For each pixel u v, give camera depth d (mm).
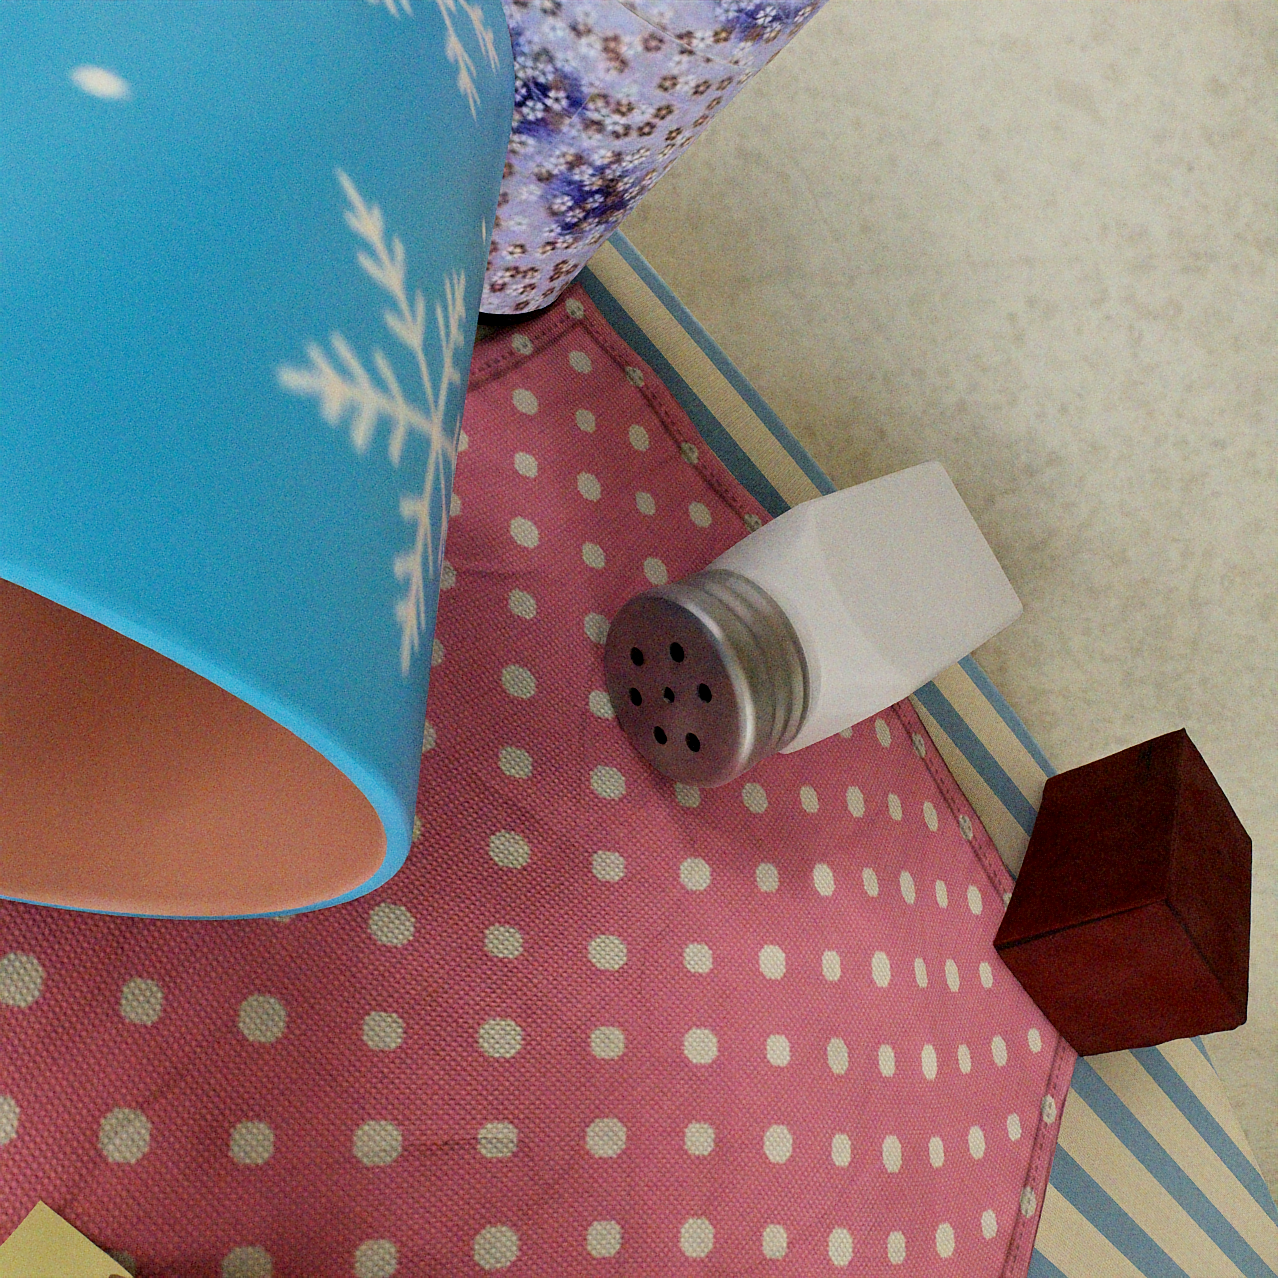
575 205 189
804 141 307
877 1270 157
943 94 278
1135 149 259
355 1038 124
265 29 70
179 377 52
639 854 173
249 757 111
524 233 192
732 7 152
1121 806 241
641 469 229
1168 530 311
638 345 255
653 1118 147
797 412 360
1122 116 256
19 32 53
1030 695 370
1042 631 354
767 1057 168
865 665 177
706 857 183
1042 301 296
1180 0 231
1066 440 314
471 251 102
